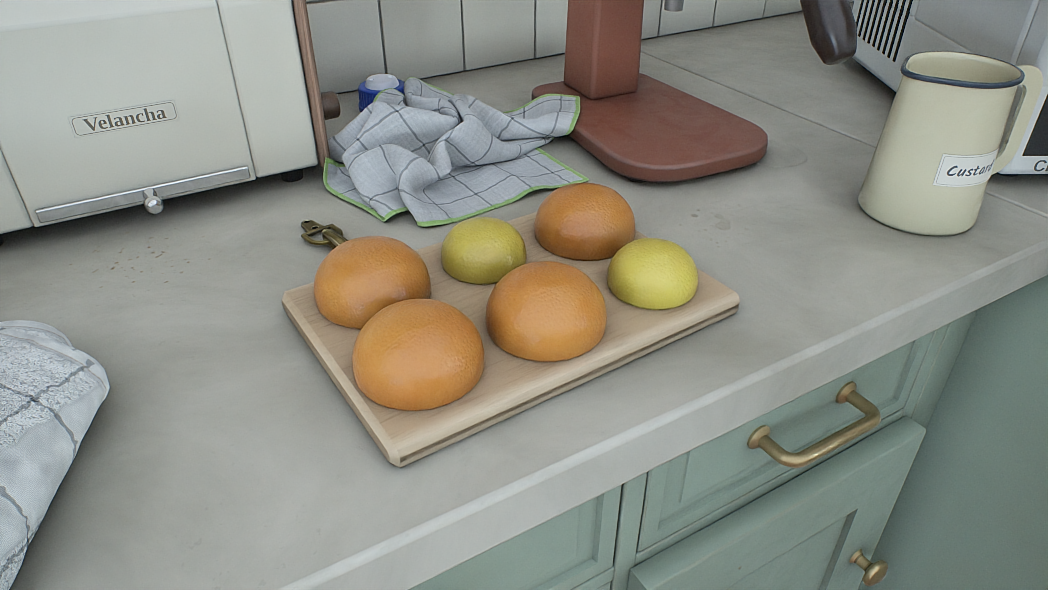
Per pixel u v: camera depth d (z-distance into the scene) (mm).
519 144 682
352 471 373
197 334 466
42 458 339
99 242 559
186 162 576
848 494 671
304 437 392
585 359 422
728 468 572
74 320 477
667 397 419
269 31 560
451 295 474
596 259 508
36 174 527
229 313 484
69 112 518
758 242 562
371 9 801
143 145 554
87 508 353
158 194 573
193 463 377
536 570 500
